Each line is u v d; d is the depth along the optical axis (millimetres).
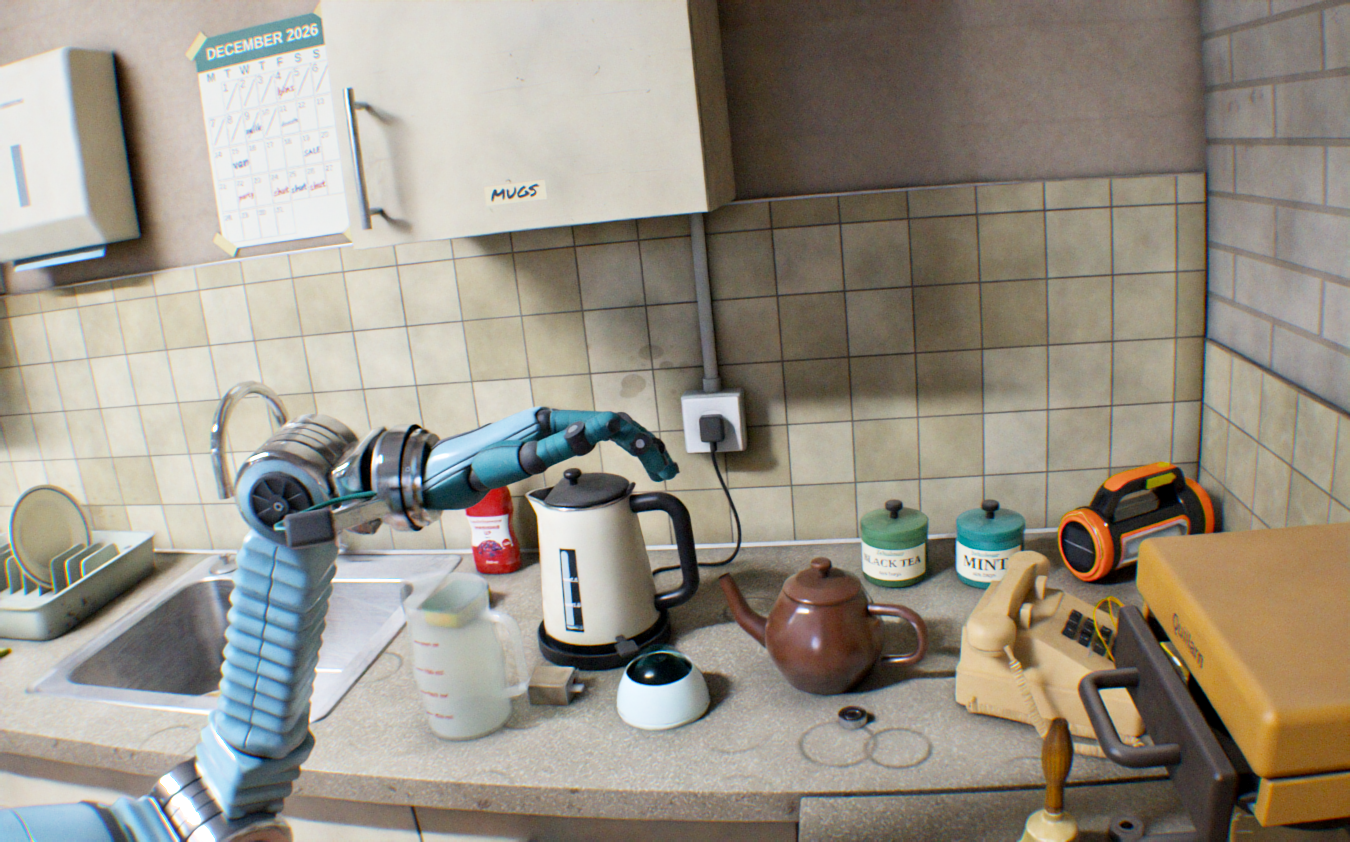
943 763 890
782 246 1347
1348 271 861
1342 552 494
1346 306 872
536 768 958
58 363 1616
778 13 1268
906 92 1269
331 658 1528
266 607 563
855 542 1448
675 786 907
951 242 1306
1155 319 1284
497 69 1025
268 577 552
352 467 522
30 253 1454
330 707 1099
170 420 1602
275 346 1524
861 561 1378
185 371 1569
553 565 1153
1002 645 907
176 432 1606
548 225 1064
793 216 1333
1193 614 464
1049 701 919
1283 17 931
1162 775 813
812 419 1409
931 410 1376
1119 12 1188
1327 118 868
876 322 1355
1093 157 1248
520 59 1018
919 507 1418
